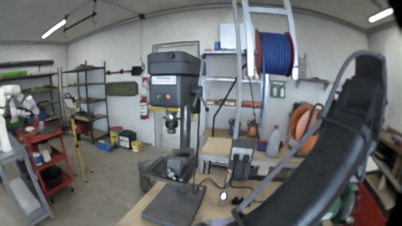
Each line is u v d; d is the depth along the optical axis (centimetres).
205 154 93.9
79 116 359.0
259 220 8.8
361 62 7.9
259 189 10.9
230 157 83.7
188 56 44.9
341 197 25.2
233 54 215.5
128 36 303.9
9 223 78.0
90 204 152.1
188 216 56.4
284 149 83.7
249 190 72.0
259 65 80.5
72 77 413.3
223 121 255.6
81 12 218.8
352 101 7.3
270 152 77.3
